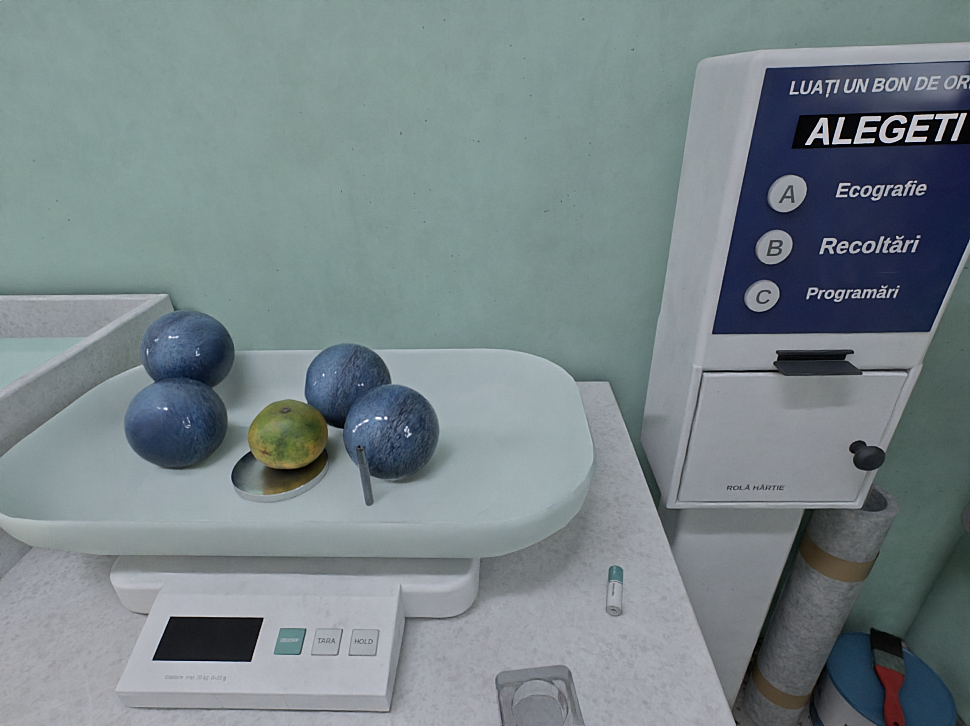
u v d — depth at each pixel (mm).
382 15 643
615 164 717
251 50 665
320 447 551
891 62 458
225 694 398
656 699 414
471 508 515
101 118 707
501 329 840
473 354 669
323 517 508
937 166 495
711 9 631
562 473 522
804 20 633
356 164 727
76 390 633
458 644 460
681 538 792
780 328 578
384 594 445
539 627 472
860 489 688
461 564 474
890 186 504
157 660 414
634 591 503
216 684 401
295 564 478
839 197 510
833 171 499
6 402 544
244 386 684
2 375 692
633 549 549
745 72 474
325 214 761
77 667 449
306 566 476
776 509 758
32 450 517
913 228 522
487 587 512
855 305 563
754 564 813
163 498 537
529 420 630
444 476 558
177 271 808
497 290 809
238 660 412
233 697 400
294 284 813
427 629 473
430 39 653
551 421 604
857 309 565
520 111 689
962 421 898
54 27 659
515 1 632
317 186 742
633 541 559
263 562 481
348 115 697
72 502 518
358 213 759
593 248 773
